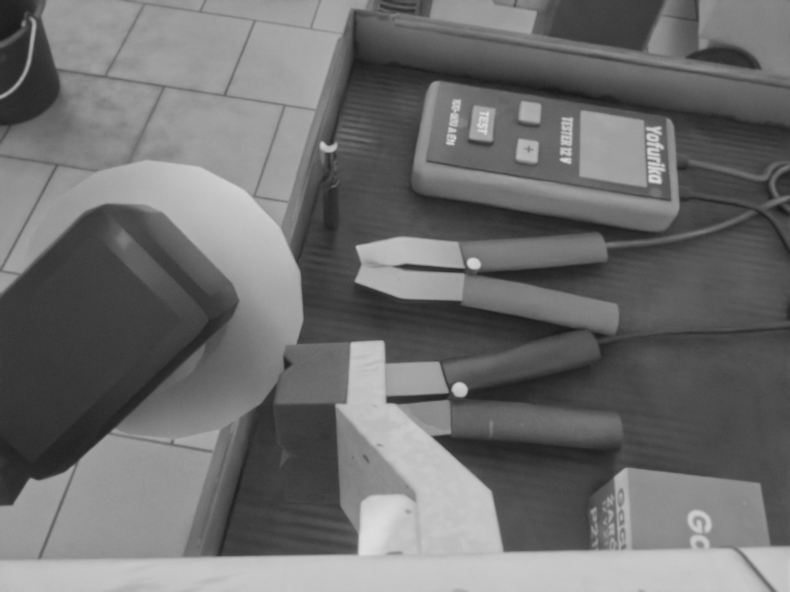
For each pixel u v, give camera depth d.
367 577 0.053
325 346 0.097
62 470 0.072
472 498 0.069
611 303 0.393
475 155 0.419
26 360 0.068
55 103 1.556
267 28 1.728
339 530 0.333
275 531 0.331
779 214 0.452
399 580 0.052
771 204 0.446
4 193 1.421
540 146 0.426
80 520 1.105
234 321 0.102
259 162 1.505
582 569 0.053
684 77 0.470
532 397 0.374
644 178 0.418
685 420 0.373
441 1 1.825
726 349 0.397
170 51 1.665
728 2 1.410
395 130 0.468
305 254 0.412
